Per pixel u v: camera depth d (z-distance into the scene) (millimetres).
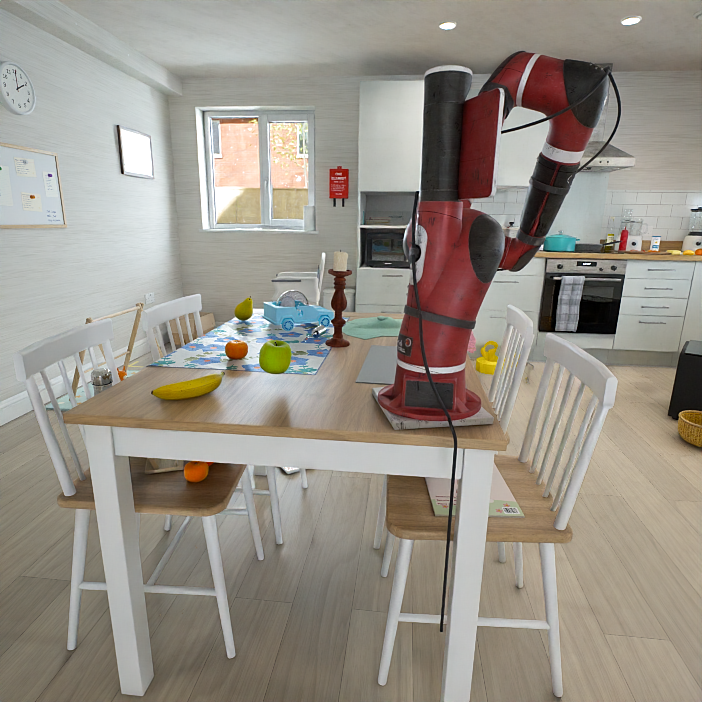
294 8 2860
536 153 3872
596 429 1017
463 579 989
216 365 1270
